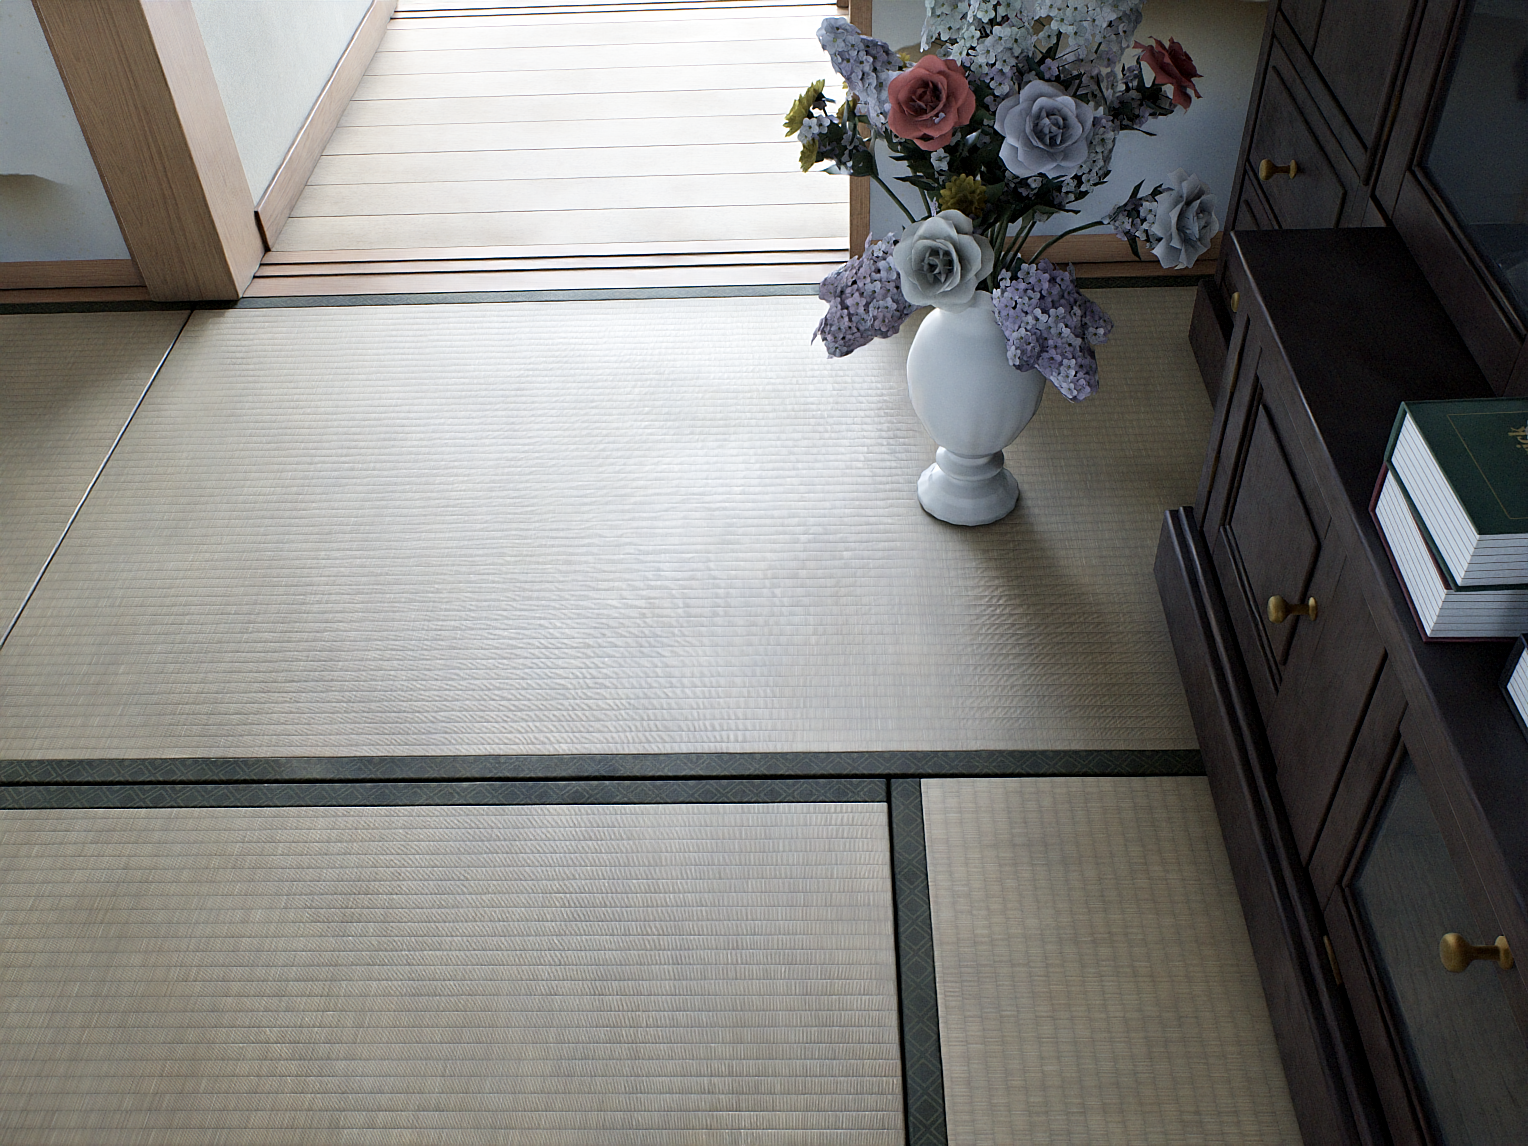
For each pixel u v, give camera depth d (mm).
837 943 1229
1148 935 1222
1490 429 888
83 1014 1209
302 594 1580
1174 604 1453
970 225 1258
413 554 1621
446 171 2298
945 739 1390
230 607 1570
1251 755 1234
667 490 1686
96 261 2048
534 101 2474
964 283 1262
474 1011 1196
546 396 1835
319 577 1600
